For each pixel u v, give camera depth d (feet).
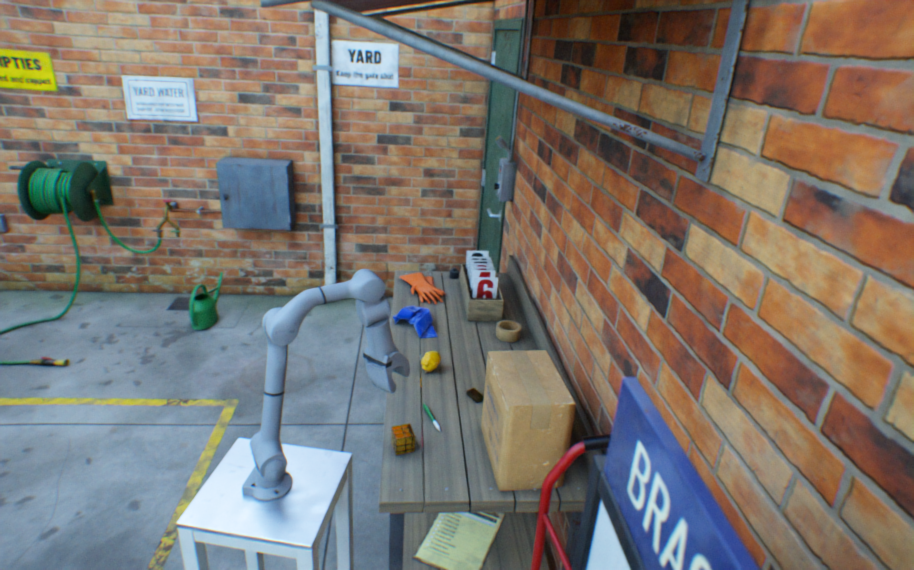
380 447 9.425
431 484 4.956
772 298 2.763
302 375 11.218
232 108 12.595
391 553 5.069
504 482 4.905
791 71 2.657
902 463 2.040
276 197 12.768
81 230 13.433
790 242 2.642
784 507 2.632
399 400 6.029
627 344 4.514
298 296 4.201
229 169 12.460
